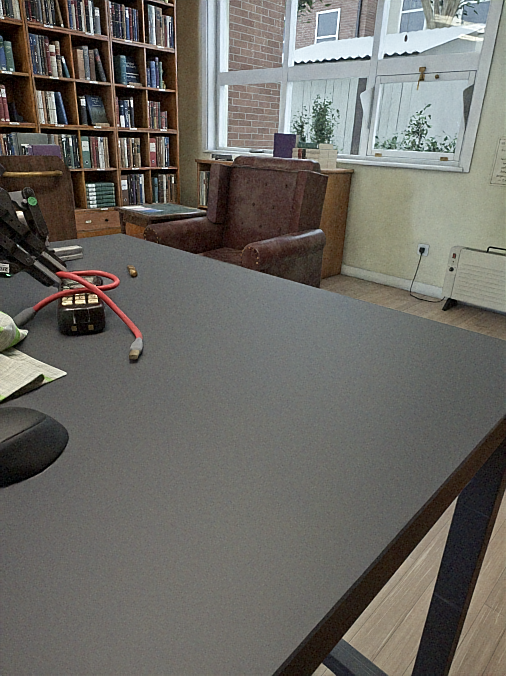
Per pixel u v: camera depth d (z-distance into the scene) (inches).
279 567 10.19
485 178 128.27
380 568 10.78
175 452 13.72
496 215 128.77
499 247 130.33
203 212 125.75
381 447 14.31
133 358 18.86
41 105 149.87
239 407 16.12
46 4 142.46
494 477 22.64
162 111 182.61
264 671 8.19
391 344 21.62
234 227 117.42
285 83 168.77
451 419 15.92
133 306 25.02
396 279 153.34
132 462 13.23
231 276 31.03
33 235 21.95
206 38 182.17
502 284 123.98
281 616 9.15
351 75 151.28
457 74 130.29
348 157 159.43
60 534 10.79
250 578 9.90
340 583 9.87
